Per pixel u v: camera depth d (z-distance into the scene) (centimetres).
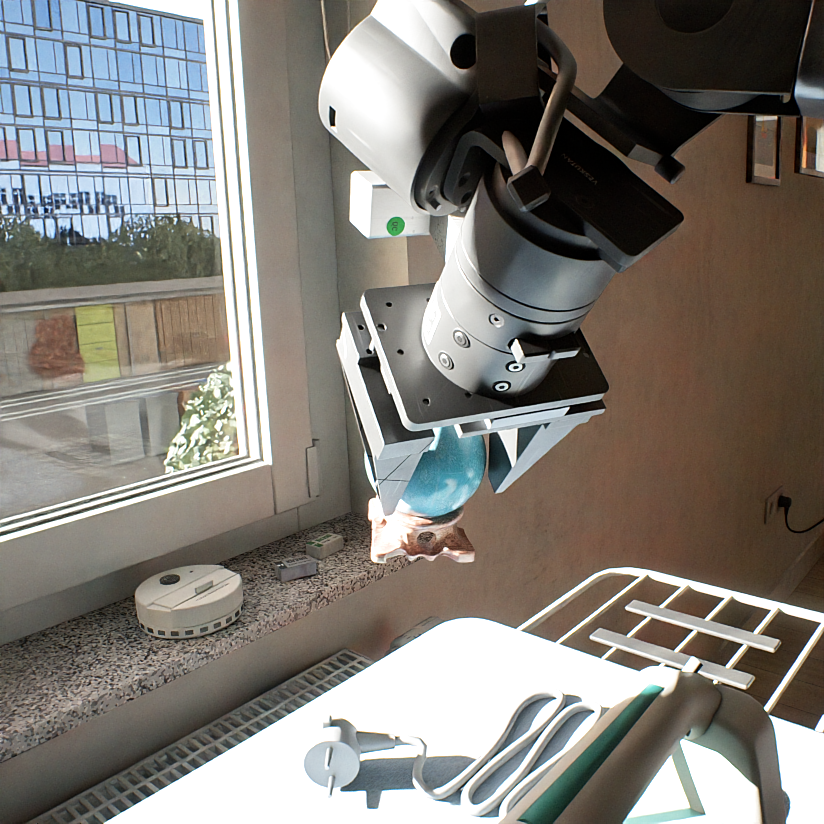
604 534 148.7
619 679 60.1
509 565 124.0
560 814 26.2
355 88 28.6
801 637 232.7
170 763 72.1
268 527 102.1
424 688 60.1
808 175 227.2
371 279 102.7
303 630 91.1
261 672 86.9
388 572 95.5
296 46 96.9
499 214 26.6
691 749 35.5
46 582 78.0
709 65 22.8
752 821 34.1
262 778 50.2
